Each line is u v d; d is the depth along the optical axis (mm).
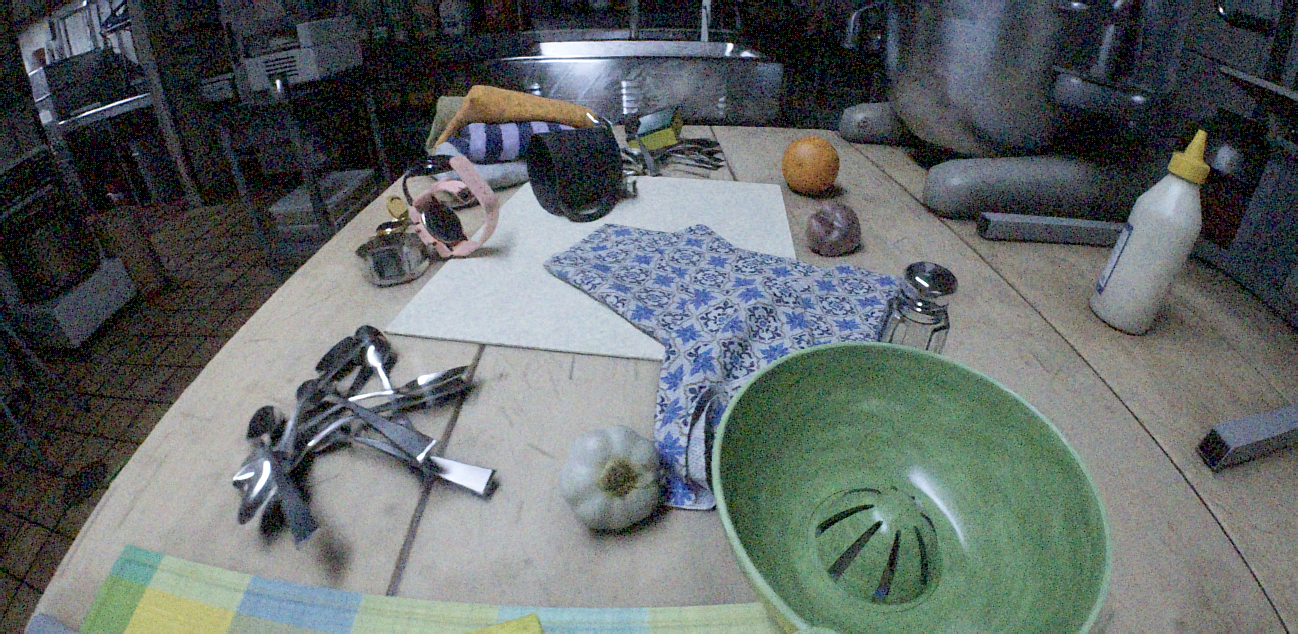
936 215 551
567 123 639
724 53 1116
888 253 465
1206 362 325
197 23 2438
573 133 492
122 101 2453
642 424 282
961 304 393
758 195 571
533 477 249
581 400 297
